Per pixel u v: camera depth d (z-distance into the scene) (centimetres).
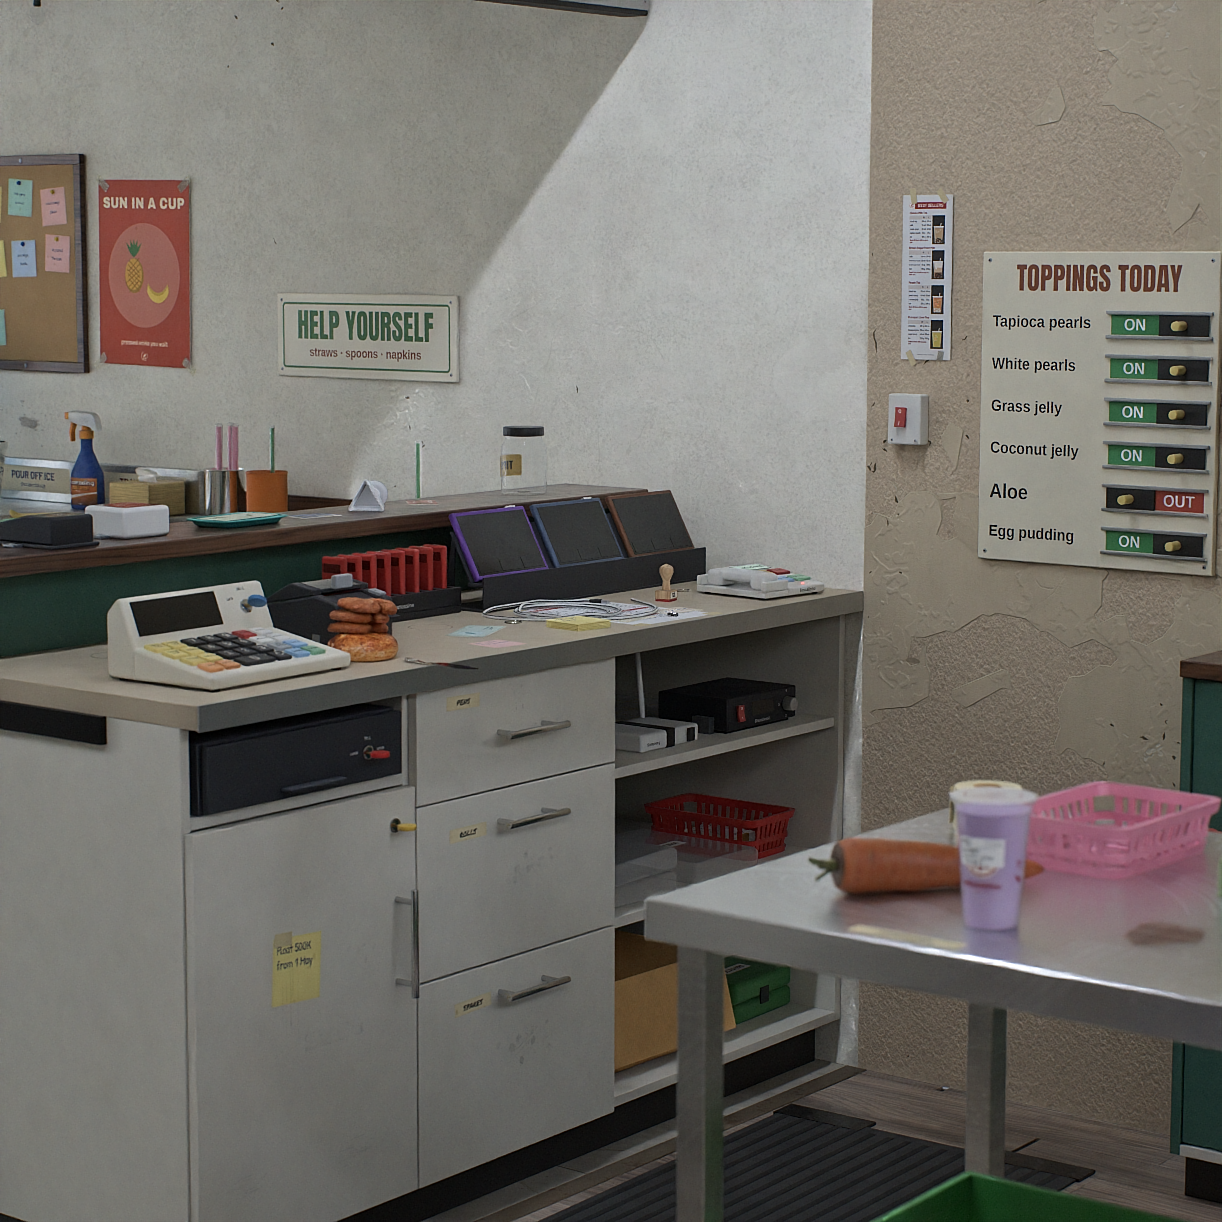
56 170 639.5
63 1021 406.6
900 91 499.3
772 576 502.3
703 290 530.8
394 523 485.4
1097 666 486.1
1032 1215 328.3
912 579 507.8
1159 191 469.8
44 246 644.7
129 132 625.2
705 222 528.9
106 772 395.2
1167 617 476.8
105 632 445.5
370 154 580.5
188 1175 393.3
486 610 480.3
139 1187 399.7
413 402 580.0
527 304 558.2
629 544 518.6
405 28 571.0
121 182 627.7
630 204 539.6
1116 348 476.2
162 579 454.4
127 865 394.4
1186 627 474.6
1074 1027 496.3
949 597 503.3
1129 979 261.5
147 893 392.4
